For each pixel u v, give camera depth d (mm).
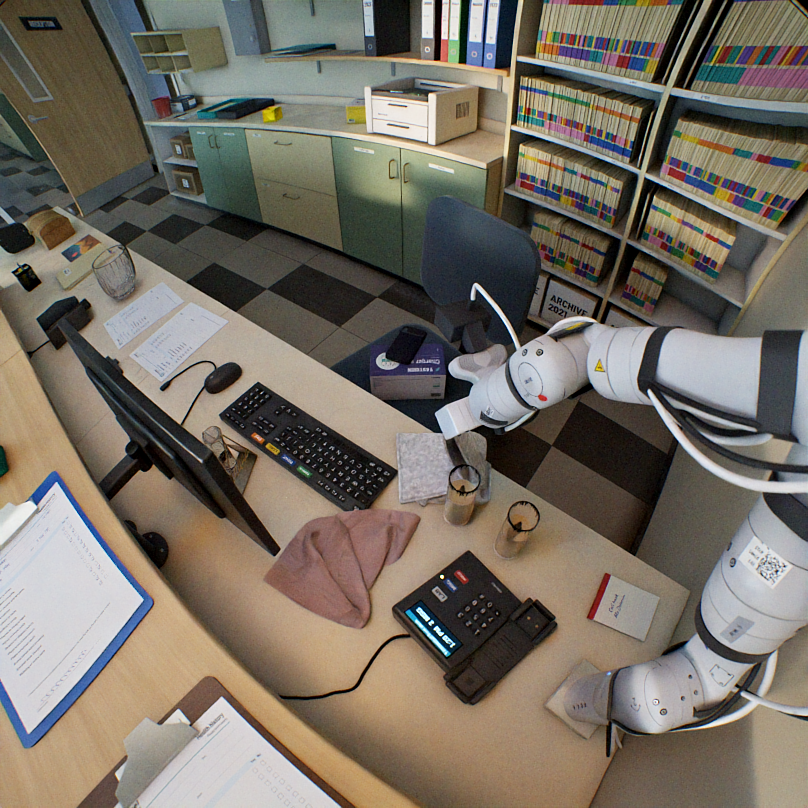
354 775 340
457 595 739
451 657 650
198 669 402
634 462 1775
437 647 659
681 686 361
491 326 1279
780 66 868
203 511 886
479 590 753
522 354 441
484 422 598
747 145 994
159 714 364
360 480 906
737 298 1340
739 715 335
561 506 1672
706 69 946
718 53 912
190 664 405
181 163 2986
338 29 1807
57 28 2758
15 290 1523
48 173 5023
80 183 3436
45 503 511
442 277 1335
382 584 798
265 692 394
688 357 277
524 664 696
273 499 904
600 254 1683
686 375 280
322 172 2152
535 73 1391
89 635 406
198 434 1004
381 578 805
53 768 329
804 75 858
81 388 1112
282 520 876
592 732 587
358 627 748
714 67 937
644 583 766
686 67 1050
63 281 1479
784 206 1025
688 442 256
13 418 618
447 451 829
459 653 658
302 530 861
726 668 328
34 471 550
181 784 321
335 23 1787
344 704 663
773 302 1016
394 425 1009
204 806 311
